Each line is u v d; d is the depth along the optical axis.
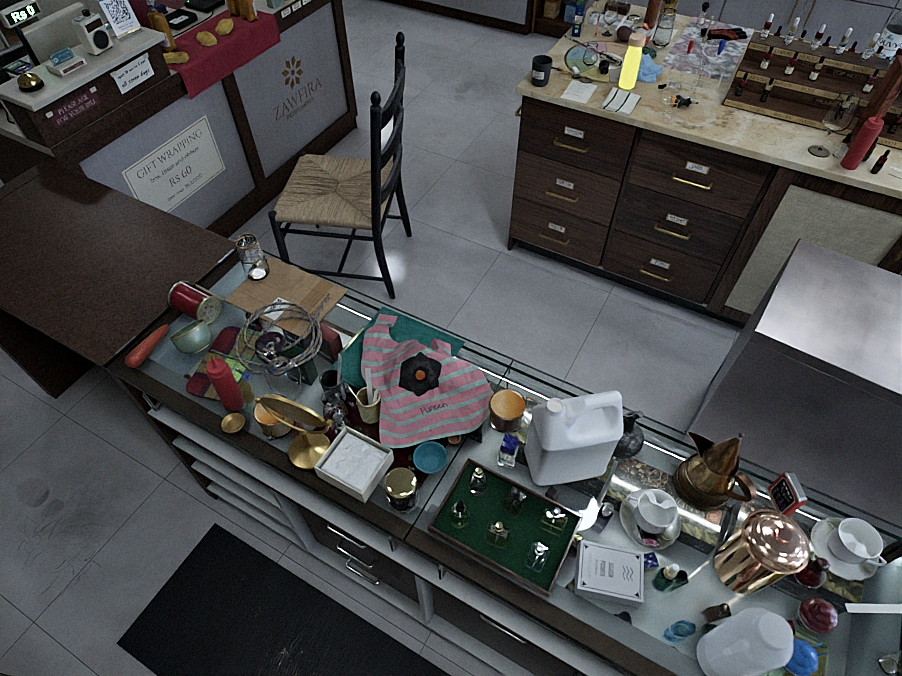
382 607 2.015
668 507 1.249
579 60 2.487
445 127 3.818
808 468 1.894
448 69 4.282
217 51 2.597
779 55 2.205
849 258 1.833
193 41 2.643
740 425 1.947
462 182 3.459
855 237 2.124
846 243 2.156
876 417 1.614
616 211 2.582
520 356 2.667
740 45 2.548
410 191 3.414
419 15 4.836
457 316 2.820
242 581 2.071
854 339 1.636
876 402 1.583
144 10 2.568
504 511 1.318
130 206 2.011
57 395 2.560
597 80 2.384
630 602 1.176
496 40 4.548
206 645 1.946
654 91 2.327
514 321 2.795
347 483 1.332
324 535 1.905
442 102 4.005
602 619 1.194
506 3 4.423
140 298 1.746
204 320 1.594
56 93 2.047
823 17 3.542
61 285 1.783
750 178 2.160
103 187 2.078
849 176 1.976
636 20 2.687
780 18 3.653
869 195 1.996
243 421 1.466
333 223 2.559
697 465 1.276
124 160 2.452
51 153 2.162
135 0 2.516
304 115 3.331
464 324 2.788
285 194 2.668
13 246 1.894
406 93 4.084
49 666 1.918
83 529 2.199
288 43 3.011
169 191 2.713
